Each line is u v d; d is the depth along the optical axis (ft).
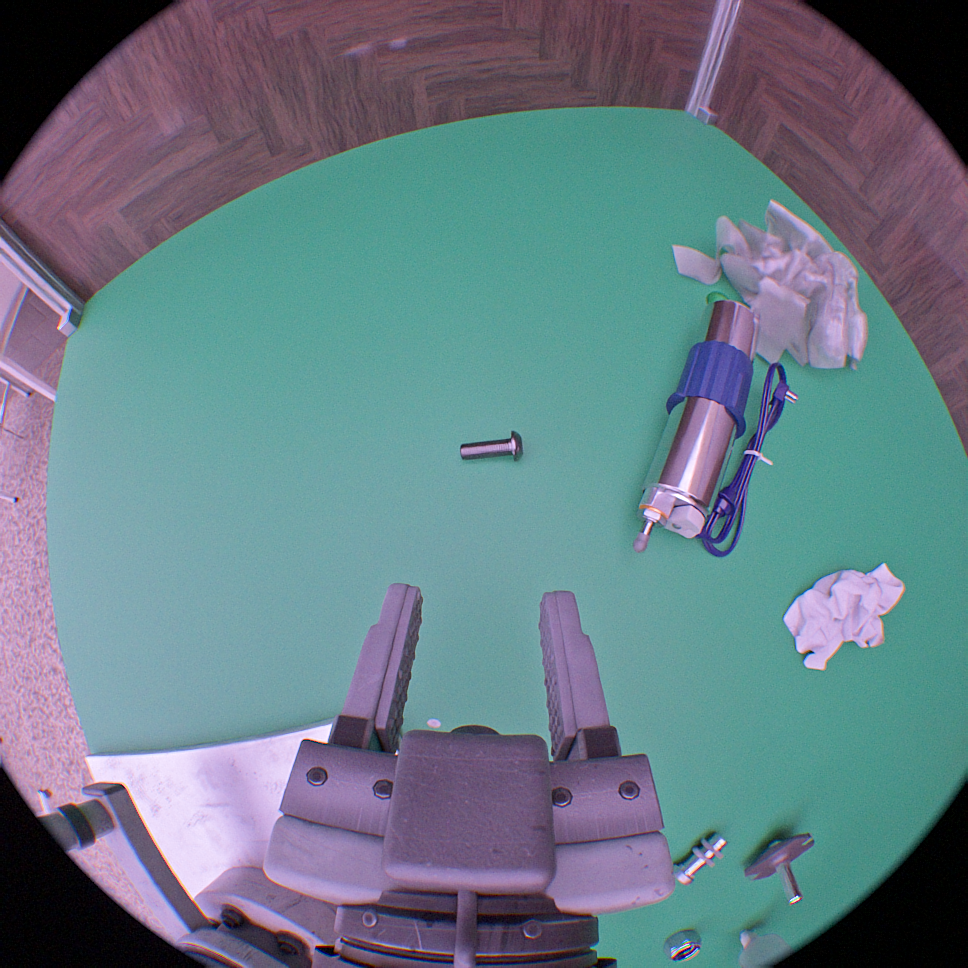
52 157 0.496
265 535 0.870
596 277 1.074
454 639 0.805
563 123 1.391
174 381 1.007
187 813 0.585
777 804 0.632
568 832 0.178
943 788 0.478
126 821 0.359
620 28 0.993
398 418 0.949
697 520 0.725
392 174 1.257
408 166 1.271
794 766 0.664
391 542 0.865
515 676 0.781
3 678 2.759
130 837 0.337
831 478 0.891
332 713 0.753
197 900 0.382
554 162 1.269
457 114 1.362
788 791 0.641
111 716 0.698
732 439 0.762
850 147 0.848
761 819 0.623
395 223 1.158
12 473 3.940
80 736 2.755
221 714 0.737
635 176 1.253
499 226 1.141
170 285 1.145
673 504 0.768
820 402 0.961
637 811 0.187
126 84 0.491
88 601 0.801
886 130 0.609
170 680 0.753
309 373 0.992
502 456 0.893
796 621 0.774
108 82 0.425
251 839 0.583
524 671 0.784
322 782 0.199
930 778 0.524
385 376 0.982
